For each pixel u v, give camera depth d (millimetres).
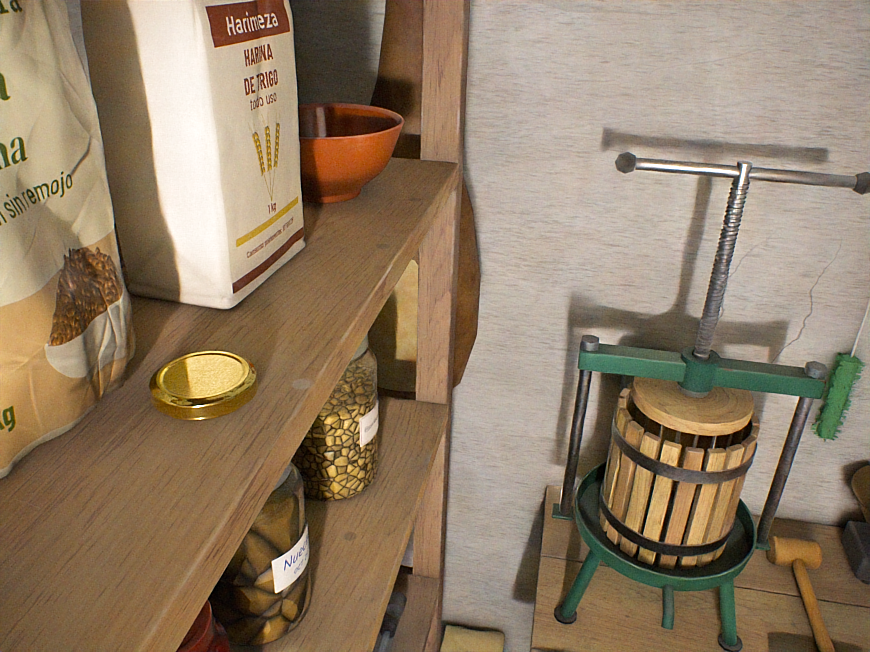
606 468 1113
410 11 889
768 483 1362
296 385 365
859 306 1172
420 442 819
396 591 1008
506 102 1137
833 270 1154
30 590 245
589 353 1011
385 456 795
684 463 967
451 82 710
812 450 1311
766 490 1370
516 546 1561
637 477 1019
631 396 1099
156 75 370
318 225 569
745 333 1234
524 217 1218
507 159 1178
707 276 1201
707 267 1194
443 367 865
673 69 1066
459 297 1032
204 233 408
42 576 251
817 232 1132
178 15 355
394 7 892
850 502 1345
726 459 970
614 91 1097
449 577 1645
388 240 545
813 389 968
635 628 1154
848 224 1117
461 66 703
